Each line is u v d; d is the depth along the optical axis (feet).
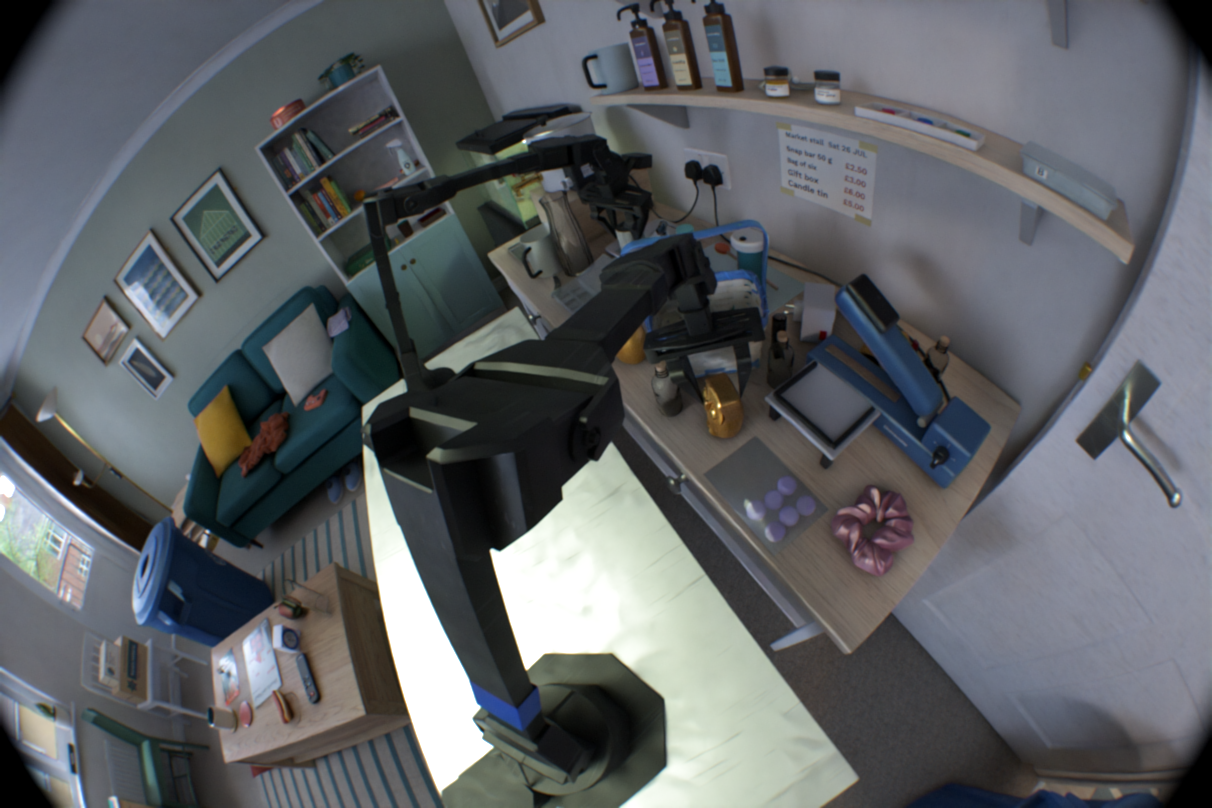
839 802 1.886
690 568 1.495
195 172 3.412
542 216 3.713
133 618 3.593
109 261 2.806
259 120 3.711
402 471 0.495
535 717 0.730
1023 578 1.258
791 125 1.826
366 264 5.792
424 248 6.090
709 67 1.983
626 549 1.621
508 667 0.620
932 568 2.079
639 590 1.493
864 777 1.965
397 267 6.013
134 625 3.512
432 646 1.515
